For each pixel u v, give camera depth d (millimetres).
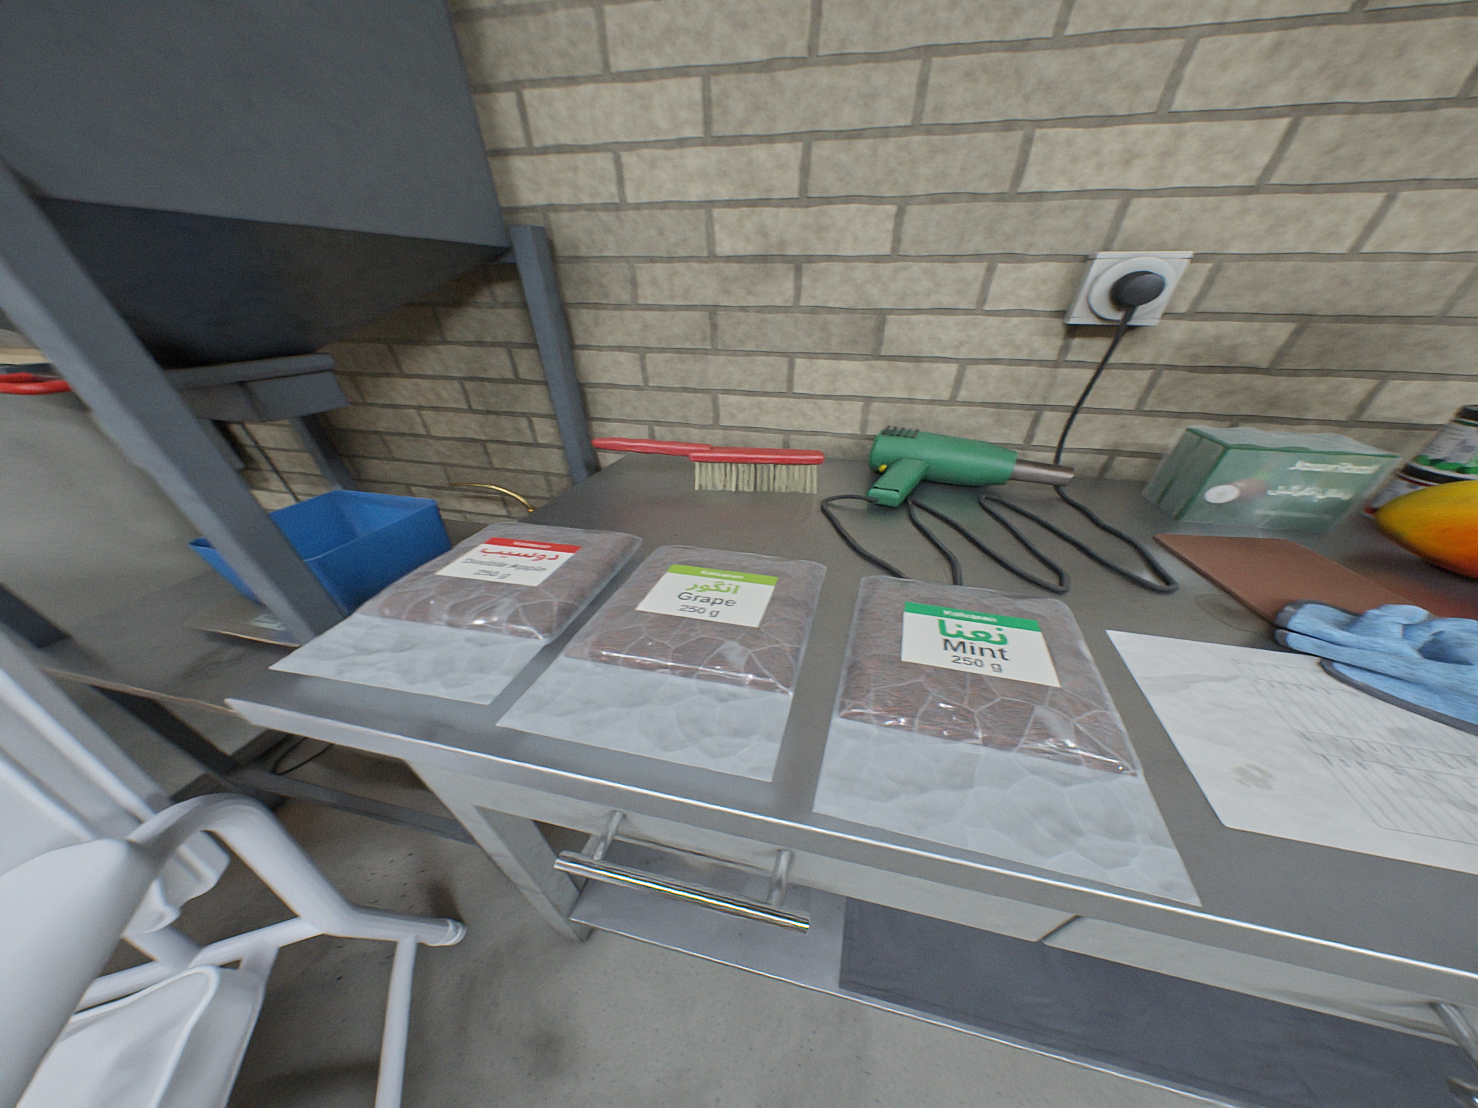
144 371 310
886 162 526
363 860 892
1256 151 462
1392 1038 590
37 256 264
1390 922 203
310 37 387
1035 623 336
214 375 497
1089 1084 647
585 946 779
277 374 549
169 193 329
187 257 372
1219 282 527
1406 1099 546
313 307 512
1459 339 513
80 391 303
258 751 1061
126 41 300
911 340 630
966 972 644
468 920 809
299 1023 695
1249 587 426
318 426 925
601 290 677
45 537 1057
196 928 797
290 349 558
